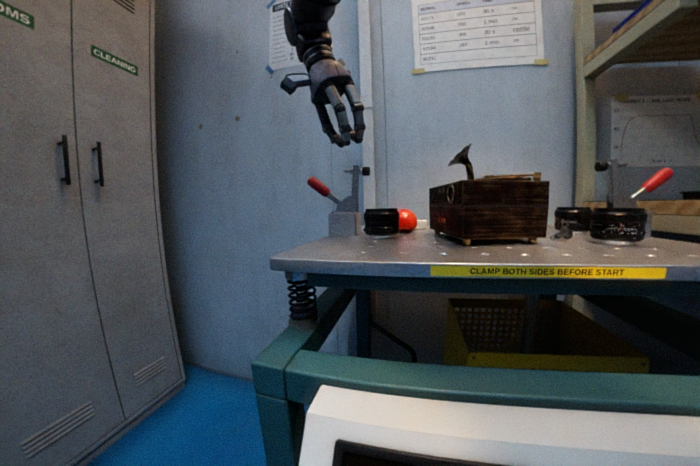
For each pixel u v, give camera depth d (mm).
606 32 600
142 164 863
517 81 687
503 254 274
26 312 541
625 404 170
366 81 781
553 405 186
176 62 1004
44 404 561
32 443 526
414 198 818
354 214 488
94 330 698
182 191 1072
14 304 519
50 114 582
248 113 937
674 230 367
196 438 777
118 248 783
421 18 731
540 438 160
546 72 661
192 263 1106
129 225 822
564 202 695
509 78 692
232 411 914
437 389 214
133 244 837
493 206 326
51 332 590
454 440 170
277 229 962
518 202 323
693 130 538
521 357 349
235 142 967
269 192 952
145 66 840
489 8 674
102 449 690
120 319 781
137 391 819
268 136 926
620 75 573
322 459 183
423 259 267
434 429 180
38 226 569
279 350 289
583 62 577
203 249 1076
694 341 258
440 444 171
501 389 204
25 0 504
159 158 1090
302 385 249
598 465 140
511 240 378
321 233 917
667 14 348
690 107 534
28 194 548
